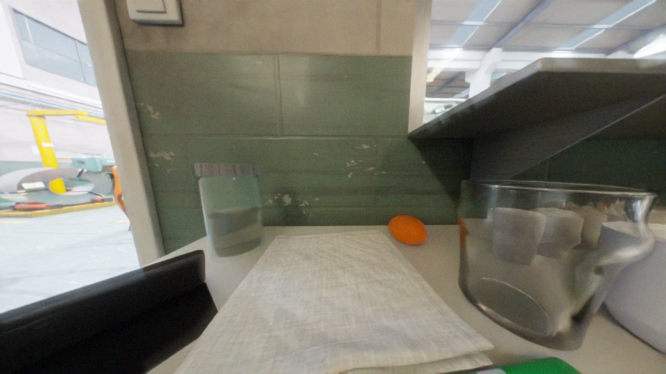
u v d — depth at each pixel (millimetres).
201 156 289
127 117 263
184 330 104
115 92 256
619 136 281
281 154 292
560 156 307
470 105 148
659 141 307
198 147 286
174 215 306
